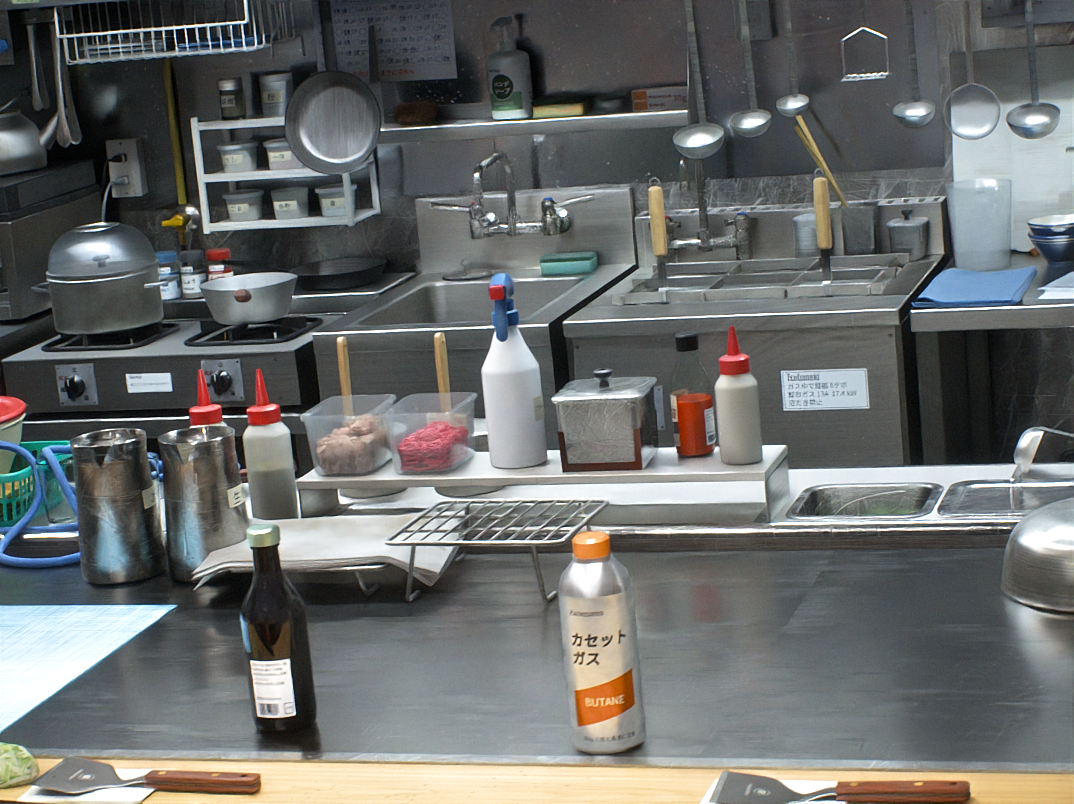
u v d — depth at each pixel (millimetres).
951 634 2628
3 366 4943
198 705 2631
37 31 5460
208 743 2512
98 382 4892
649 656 2650
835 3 4964
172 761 2458
